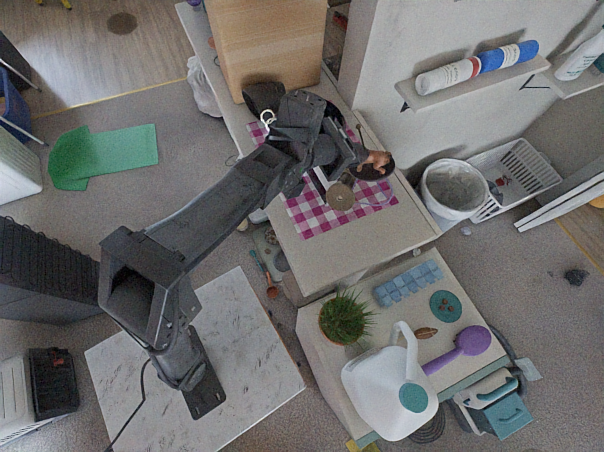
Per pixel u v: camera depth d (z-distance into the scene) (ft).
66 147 6.407
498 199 5.970
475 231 5.886
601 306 5.330
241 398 1.994
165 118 6.865
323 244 2.421
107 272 0.937
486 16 2.703
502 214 6.070
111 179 6.124
